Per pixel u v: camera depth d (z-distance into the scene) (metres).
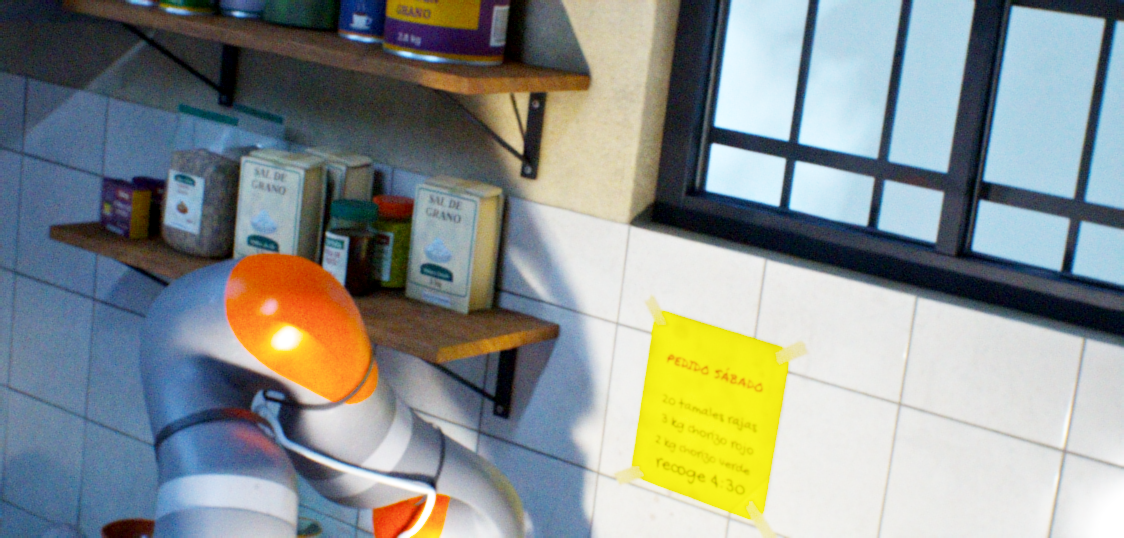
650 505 2.402
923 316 2.147
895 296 2.167
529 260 2.484
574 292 2.444
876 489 2.204
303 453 1.931
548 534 2.507
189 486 1.768
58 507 3.133
